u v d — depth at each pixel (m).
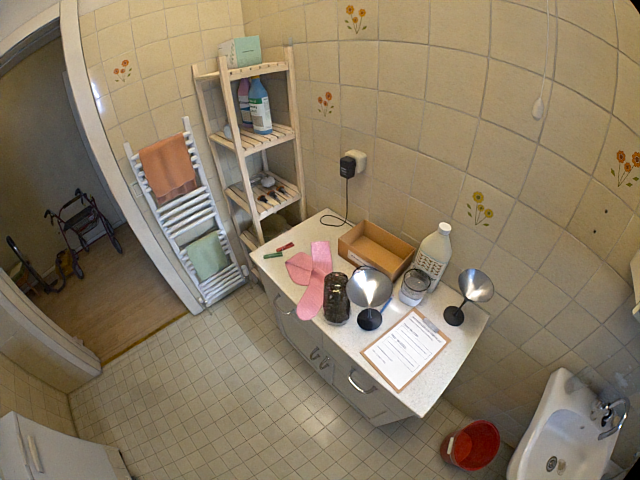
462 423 0.946
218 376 1.304
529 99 0.315
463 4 0.289
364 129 0.739
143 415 1.041
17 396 0.426
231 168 1.289
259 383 1.277
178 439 0.964
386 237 0.877
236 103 1.100
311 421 1.097
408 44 0.461
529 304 0.515
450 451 0.704
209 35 0.803
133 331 1.511
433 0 0.331
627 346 0.188
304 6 0.593
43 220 1.717
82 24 0.384
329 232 1.004
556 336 0.444
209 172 1.211
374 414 0.877
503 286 0.580
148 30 0.614
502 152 0.434
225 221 1.444
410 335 0.648
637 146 0.120
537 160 0.368
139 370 1.280
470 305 0.695
